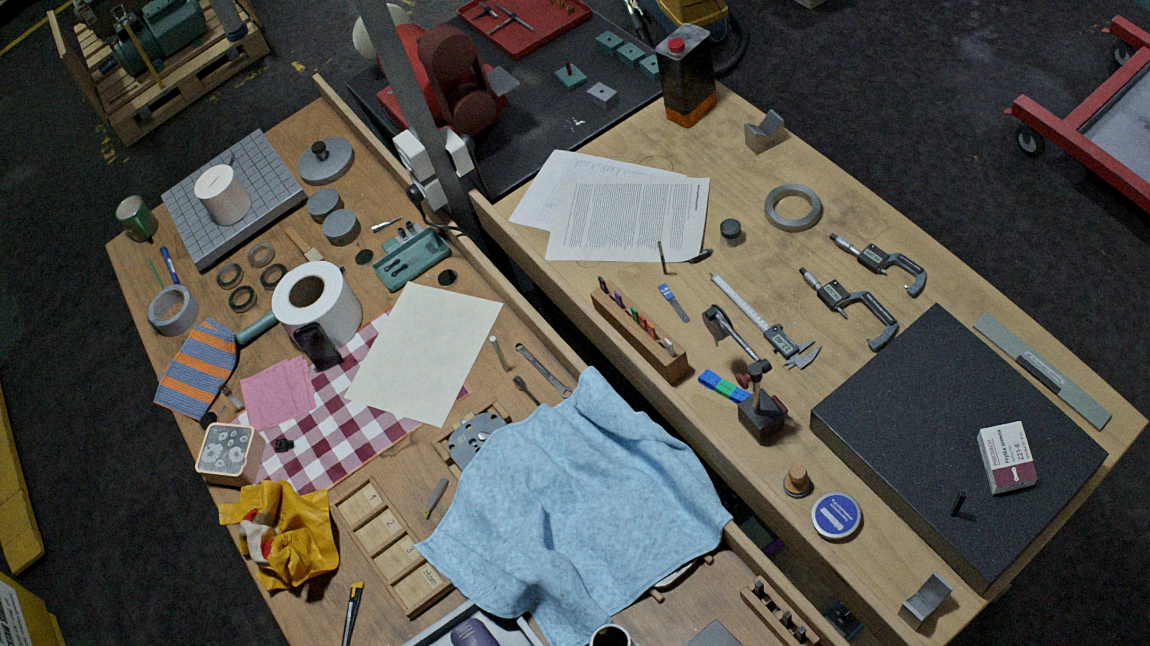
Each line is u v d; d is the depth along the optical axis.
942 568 1.276
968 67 3.104
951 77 3.088
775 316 1.593
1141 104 2.670
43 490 2.779
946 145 2.908
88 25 4.000
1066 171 2.753
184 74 3.773
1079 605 1.975
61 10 4.888
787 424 1.471
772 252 1.673
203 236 1.981
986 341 1.480
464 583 1.446
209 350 1.834
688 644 1.303
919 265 1.595
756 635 1.318
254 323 1.826
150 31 3.728
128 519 2.652
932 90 3.066
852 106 3.084
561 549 1.451
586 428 1.576
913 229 1.643
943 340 1.421
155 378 2.966
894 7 3.362
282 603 1.486
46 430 2.931
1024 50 3.112
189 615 2.423
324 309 1.702
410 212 1.959
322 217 1.973
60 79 4.349
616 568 1.410
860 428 1.365
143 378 2.977
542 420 1.575
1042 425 1.298
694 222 1.743
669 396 1.463
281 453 1.662
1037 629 1.970
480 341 1.726
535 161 1.976
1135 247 2.531
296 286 1.766
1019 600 2.026
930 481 1.291
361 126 2.053
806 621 1.275
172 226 2.101
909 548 1.307
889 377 1.404
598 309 1.630
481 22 2.310
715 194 1.777
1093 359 2.354
